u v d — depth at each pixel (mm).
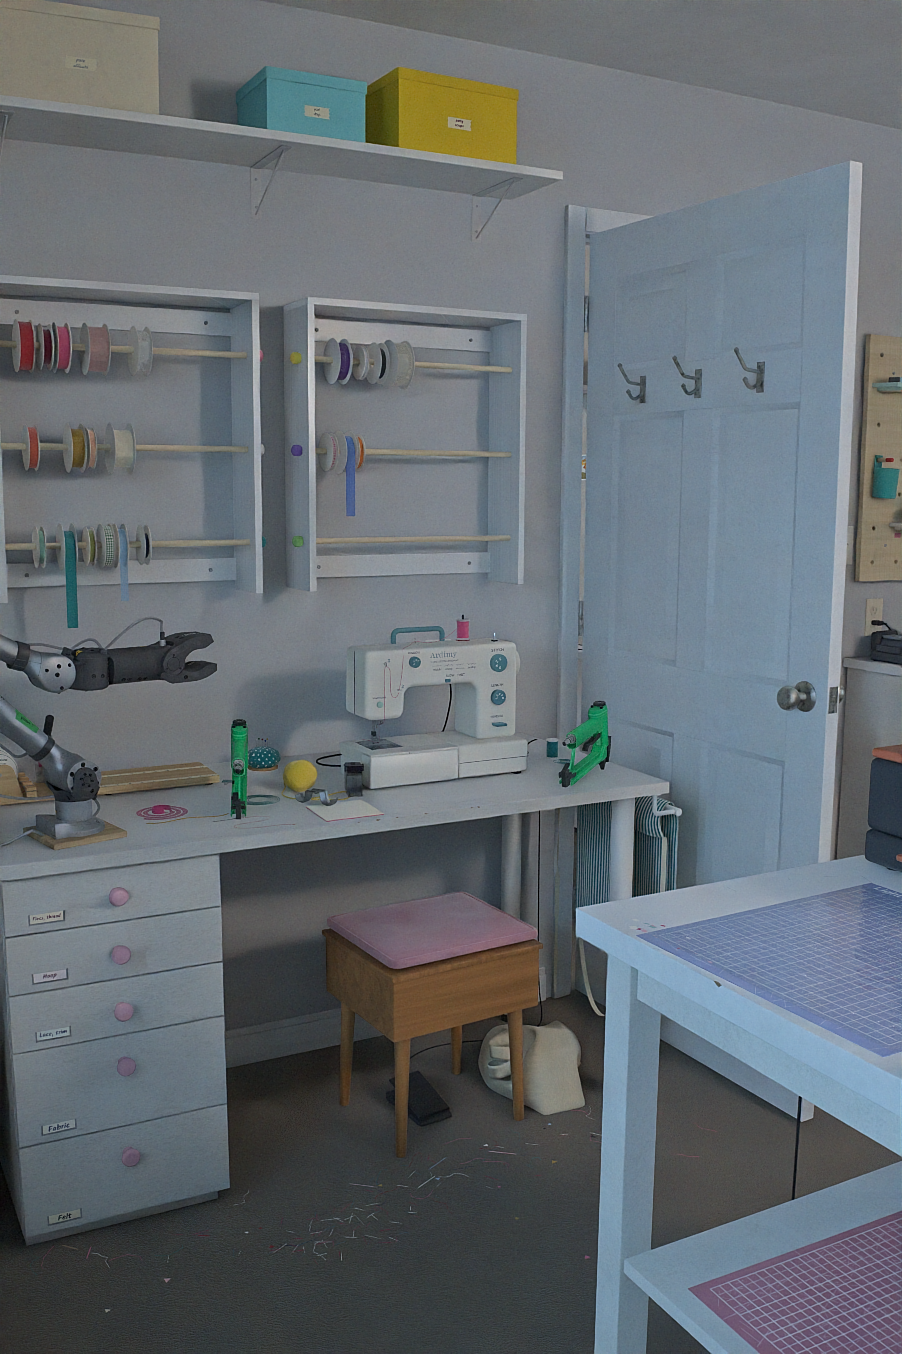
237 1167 2505
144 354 2517
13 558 2572
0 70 2246
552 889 3332
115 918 2162
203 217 2657
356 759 2625
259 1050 2978
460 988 2549
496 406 3010
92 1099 2187
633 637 3073
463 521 3054
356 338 2844
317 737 2951
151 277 2624
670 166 3193
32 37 2261
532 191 2906
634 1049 1363
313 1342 1977
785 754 2638
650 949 1258
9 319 2490
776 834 2691
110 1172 2221
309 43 2709
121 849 2148
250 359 2612
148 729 2757
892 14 2678
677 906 1383
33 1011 2116
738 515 2716
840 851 3788
